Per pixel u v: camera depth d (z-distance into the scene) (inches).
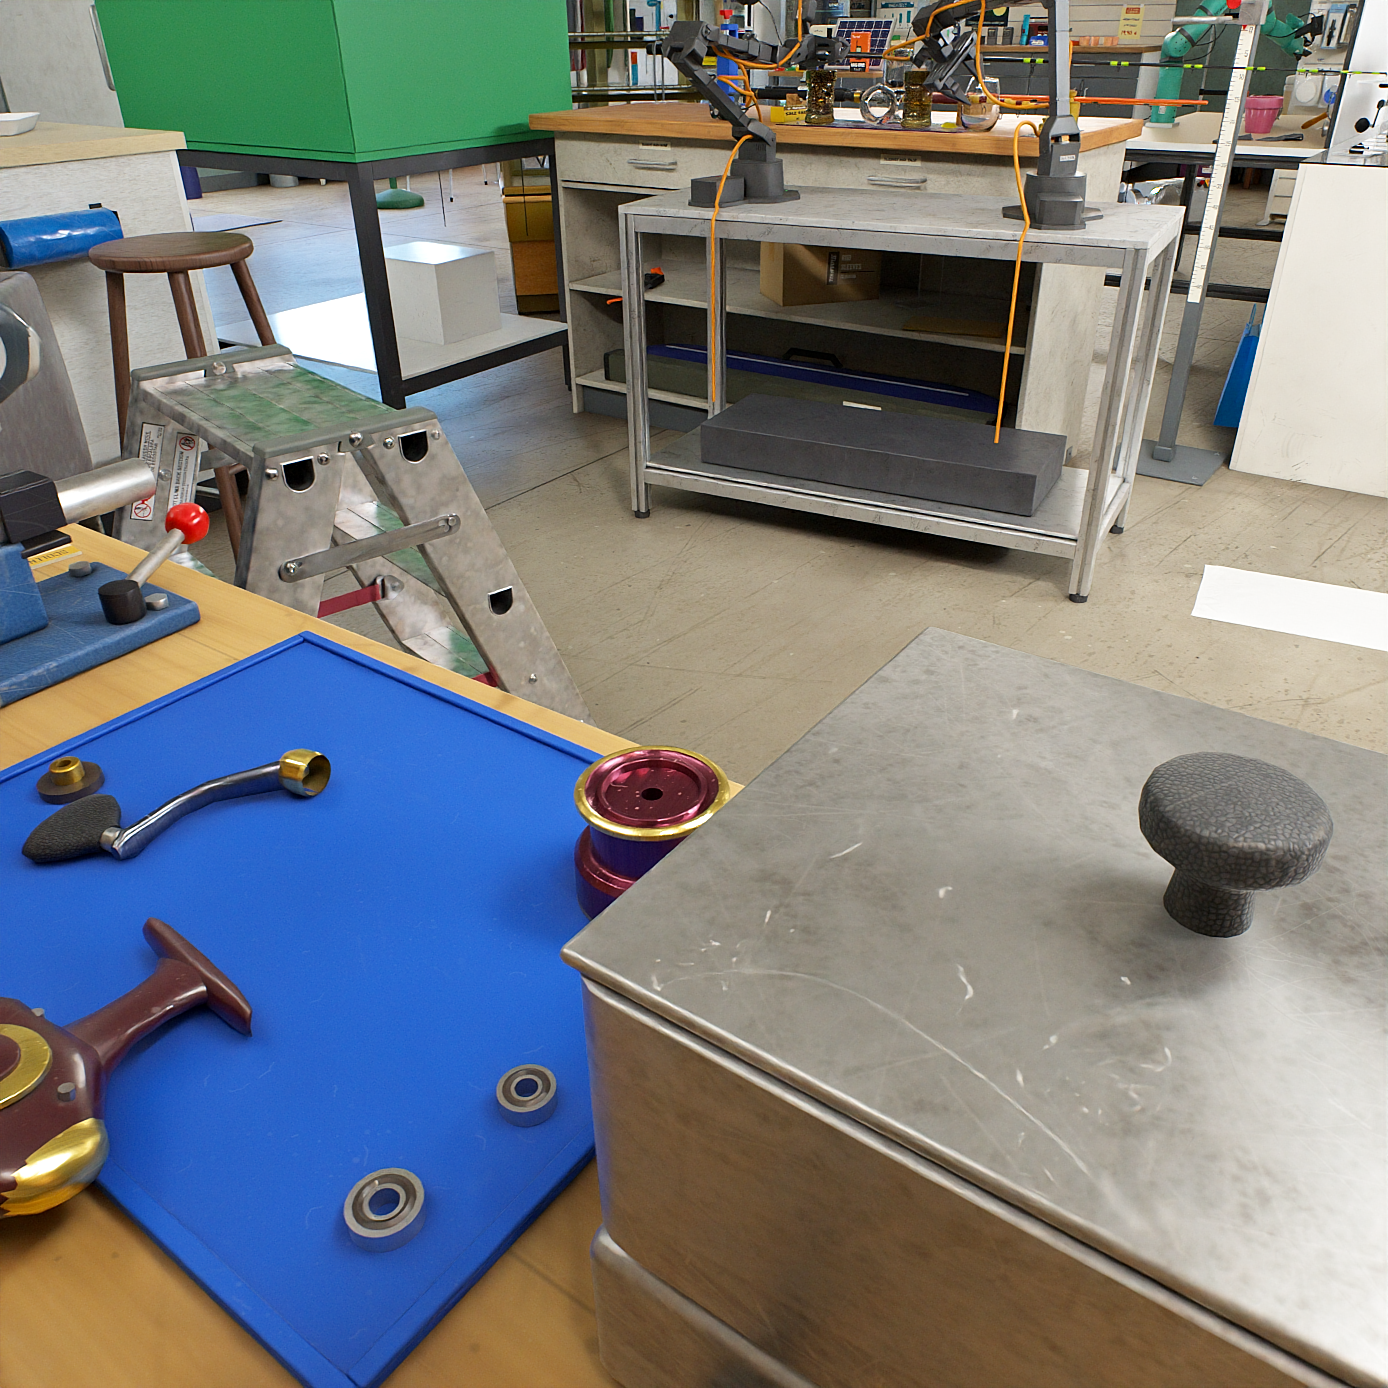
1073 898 7.66
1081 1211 5.67
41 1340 10.18
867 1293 6.85
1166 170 346.59
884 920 7.50
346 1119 12.04
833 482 110.83
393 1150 11.70
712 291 102.36
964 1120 6.14
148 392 56.56
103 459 111.18
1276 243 251.29
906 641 95.65
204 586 23.62
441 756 17.90
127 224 106.69
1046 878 7.84
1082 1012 6.79
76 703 19.64
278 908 14.90
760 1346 8.12
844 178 115.47
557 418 149.24
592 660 93.48
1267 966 7.10
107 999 13.55
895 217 96.57
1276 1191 5.75
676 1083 7.09
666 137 125.18
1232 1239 5.53
